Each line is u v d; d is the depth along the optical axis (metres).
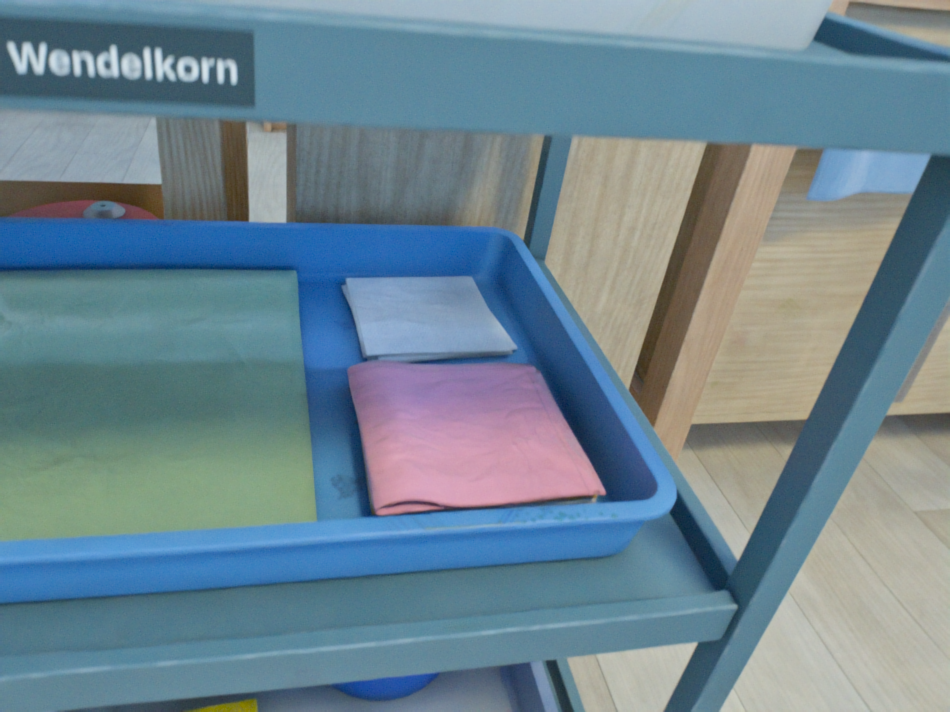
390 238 0.685
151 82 0.207
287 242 0.667
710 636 0.421
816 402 0.353
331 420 0.518
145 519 0.421
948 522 1.213
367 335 0.602
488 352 0.604
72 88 0.204
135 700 0.357
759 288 1.021
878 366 0.318
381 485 0.435
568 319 0.574
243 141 1.383
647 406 1.093
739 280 0.955
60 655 0.344
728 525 1.157
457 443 0.476
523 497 0.443
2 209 1.377
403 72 0.219
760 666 0.946
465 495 0.439
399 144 0.741
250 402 0.517
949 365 1.181
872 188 0.893
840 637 0.997
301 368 0.557
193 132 0.724
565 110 0.235
